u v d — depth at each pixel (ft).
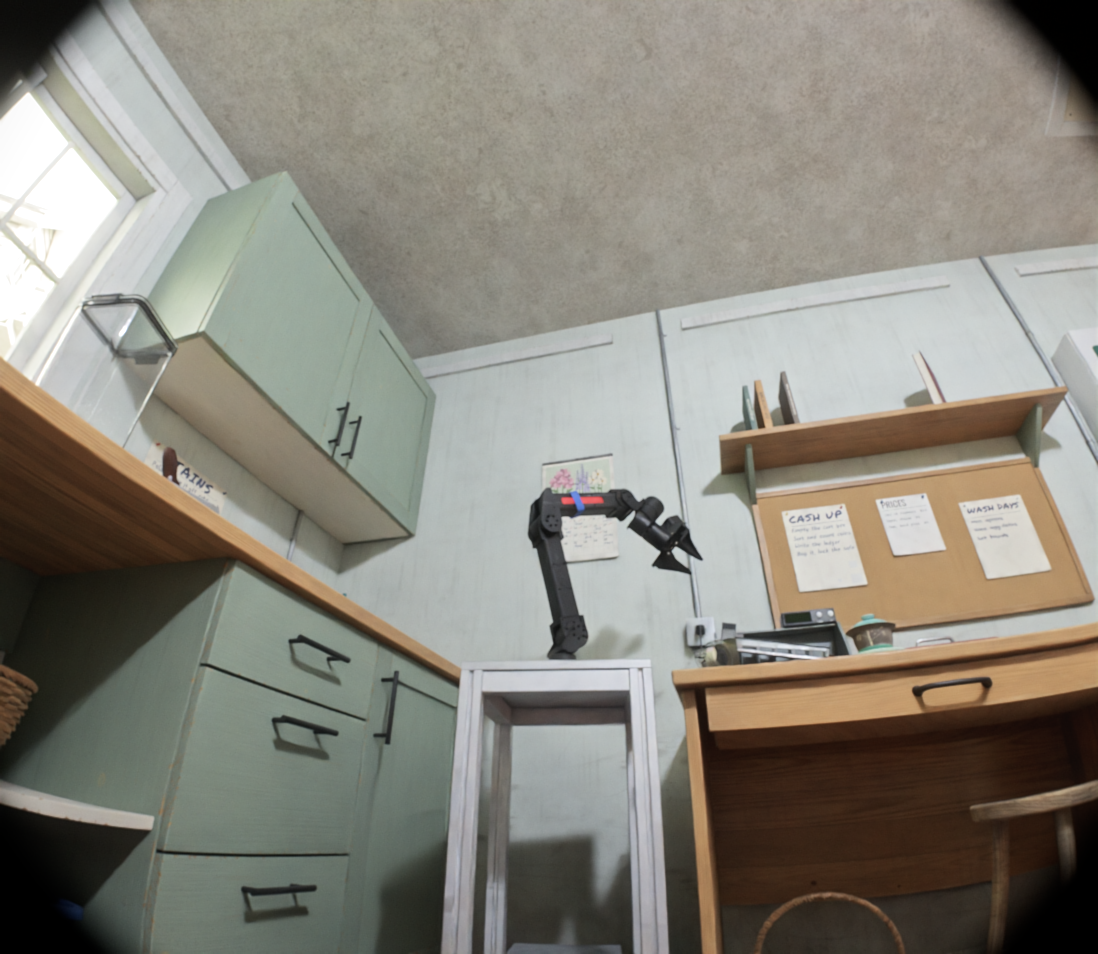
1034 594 4.961
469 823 2.929
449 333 8.691
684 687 3.628
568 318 8.420
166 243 5.208
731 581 5.932
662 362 7.748
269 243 5.189
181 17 4.888
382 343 7.194
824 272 7.628
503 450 7.683
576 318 8.419
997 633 4.941
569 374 8.092
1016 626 4.918
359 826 3.862
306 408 5.478
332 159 6.343
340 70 5.500
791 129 5.988
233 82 5.524
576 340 8.329
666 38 5.258
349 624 4.167
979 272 7.125
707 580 6.006
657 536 4.809
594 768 5.334
